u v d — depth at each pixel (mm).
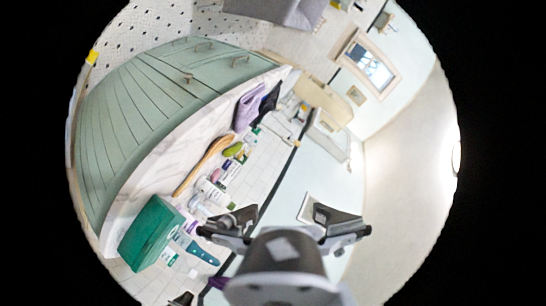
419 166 514
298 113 1362
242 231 109
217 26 708
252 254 53
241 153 647
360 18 568
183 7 300
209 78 327
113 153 128
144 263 79
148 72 262
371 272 356
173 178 223
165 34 397
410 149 730
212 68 361
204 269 452
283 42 1463
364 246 702
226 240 90
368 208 1032
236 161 749
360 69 1190
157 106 223
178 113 230
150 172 140
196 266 445
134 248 79
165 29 361
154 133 189
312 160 1185
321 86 1675
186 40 457
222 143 368
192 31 566
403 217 470
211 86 304
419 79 460
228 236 97
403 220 449
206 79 314
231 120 352
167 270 333
